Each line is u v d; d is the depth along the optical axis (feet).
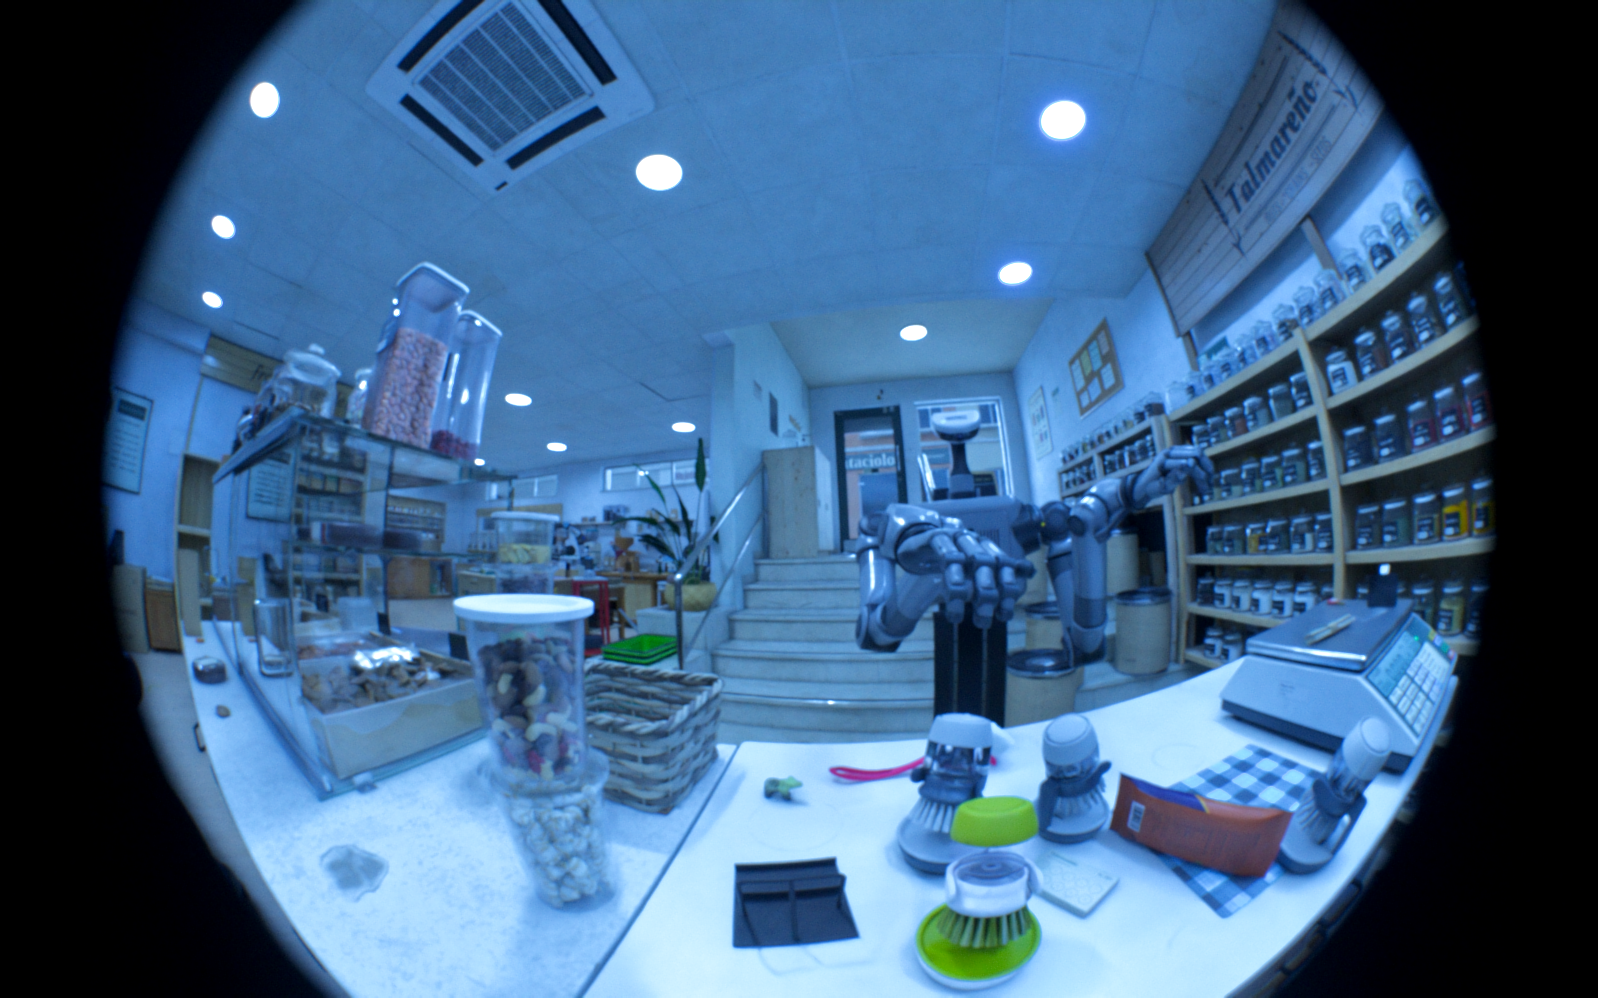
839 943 0.620
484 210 4.601
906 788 1.418
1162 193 4.133
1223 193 2.990
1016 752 1.552
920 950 0.515
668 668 6.385
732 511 9.825
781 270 7.534
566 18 1.992
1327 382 1.973
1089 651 2.242
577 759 0.834
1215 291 4.036
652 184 5.019
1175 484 1.396
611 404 14.191
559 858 0.666
